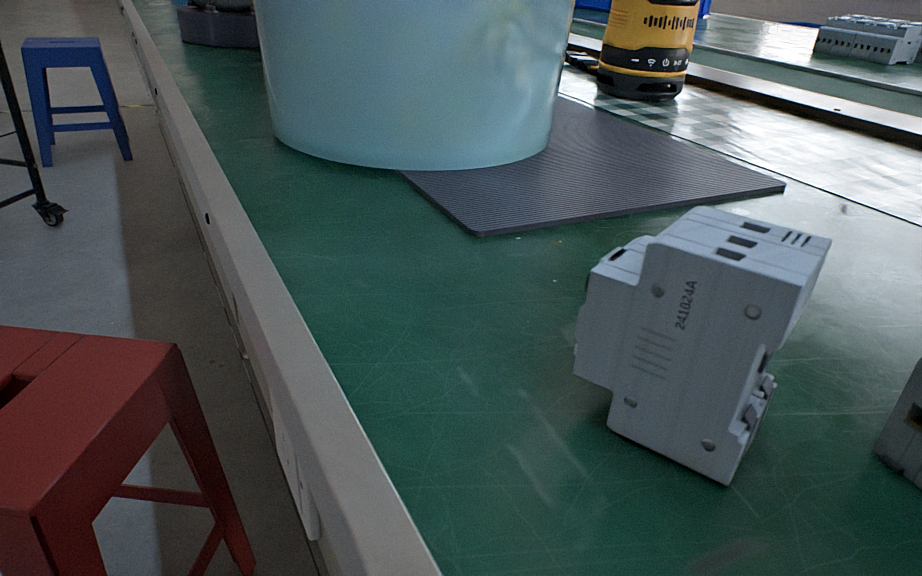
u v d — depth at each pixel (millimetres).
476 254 377
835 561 197
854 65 1170
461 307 321
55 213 2082
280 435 395
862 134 694
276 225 397
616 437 242
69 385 698
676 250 198
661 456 234
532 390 265
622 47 758
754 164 572
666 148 589
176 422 784
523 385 267
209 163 488
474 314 316
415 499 210
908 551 202
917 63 1242
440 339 295
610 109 734
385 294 329
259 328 300
